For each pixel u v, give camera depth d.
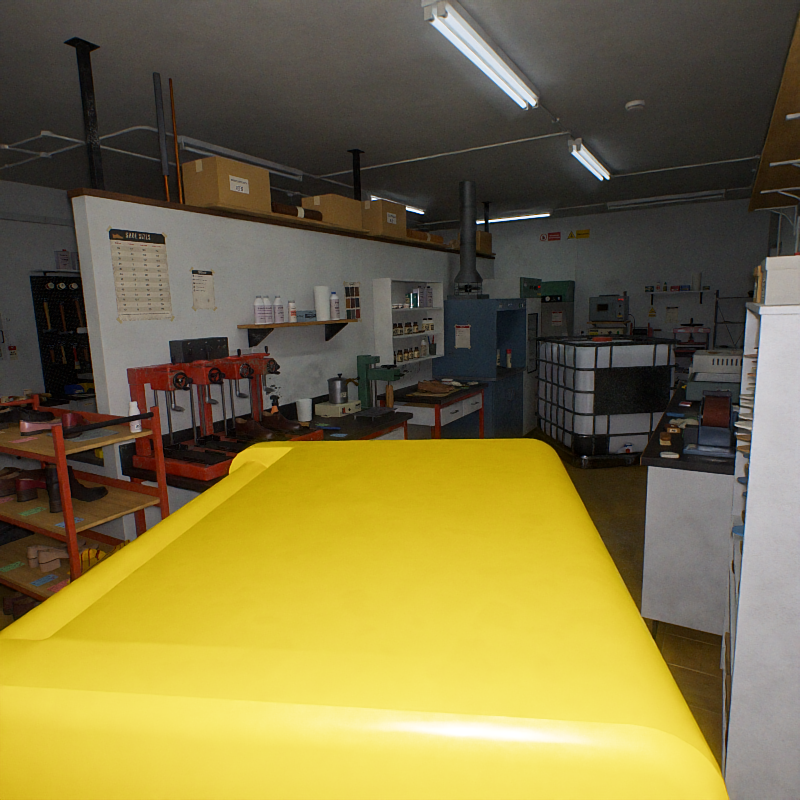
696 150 4.455
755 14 2.323
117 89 2.904
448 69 2.777
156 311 2.741
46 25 2.243
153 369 2.545
